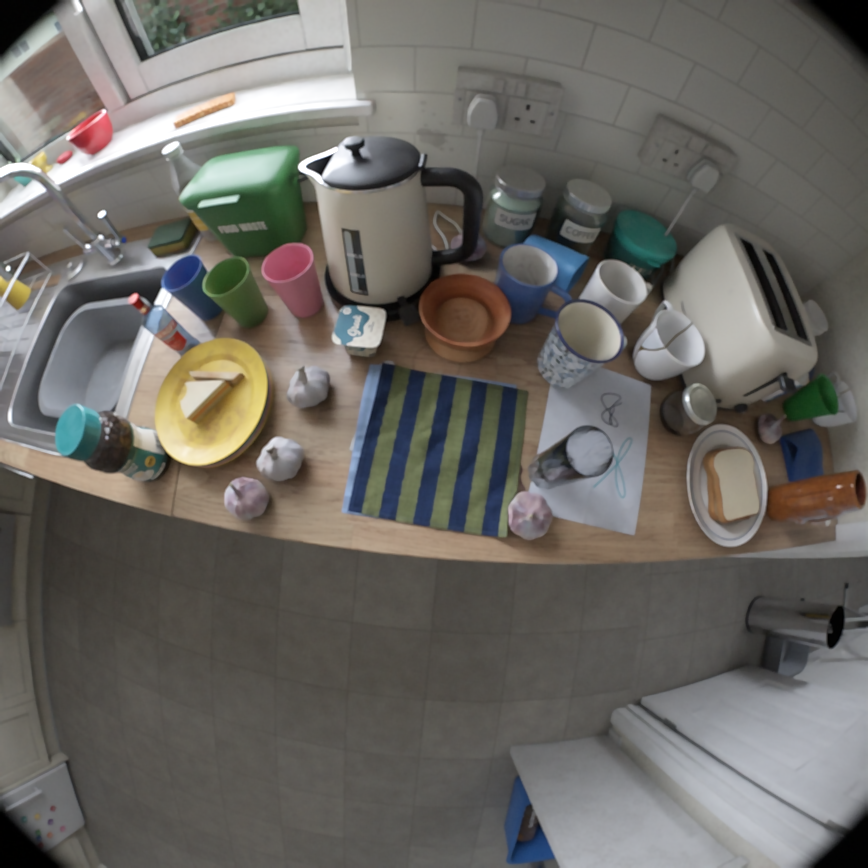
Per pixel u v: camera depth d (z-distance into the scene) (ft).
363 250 1.207
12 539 2.848
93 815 2.056
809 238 1.280
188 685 3.423
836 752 0.997
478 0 0.672
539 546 1.361
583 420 1.512
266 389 1.367
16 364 1.497
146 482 1.347
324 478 1.401
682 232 1.689
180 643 3.595
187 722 3.236
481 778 3.291
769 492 1.428
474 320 1.568
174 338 1.316
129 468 1.136
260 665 3.629
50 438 1.355
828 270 1.421
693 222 1.584
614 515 1.401
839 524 1.383
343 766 3.274
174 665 3.486
